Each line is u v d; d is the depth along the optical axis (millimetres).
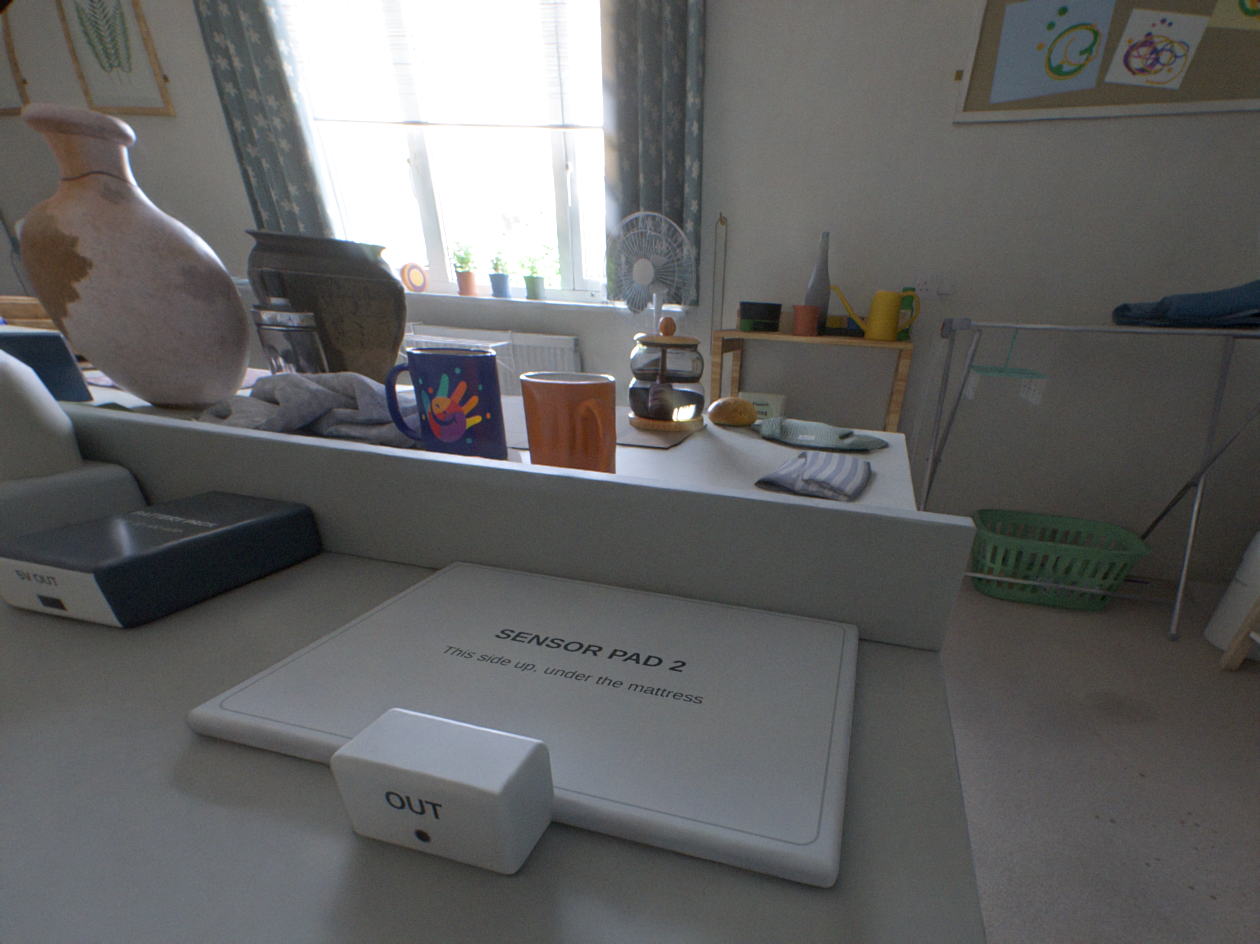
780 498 304
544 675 257
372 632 282
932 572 294
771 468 660
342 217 2772
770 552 311
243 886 173
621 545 332
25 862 178
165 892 171
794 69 2012
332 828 193
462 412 565
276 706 229
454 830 173
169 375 717
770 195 2187
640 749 218
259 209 2613
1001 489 2467
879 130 2028
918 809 214
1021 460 2396
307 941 160
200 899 169
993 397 2314
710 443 763
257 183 2504
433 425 571
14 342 693
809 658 281
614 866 186
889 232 2150
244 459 371
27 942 158
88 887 172
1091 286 2083
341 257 813
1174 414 2199
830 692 257
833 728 235
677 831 186
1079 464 2351
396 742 180
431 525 359
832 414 2494
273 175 2476
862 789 221
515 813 170
